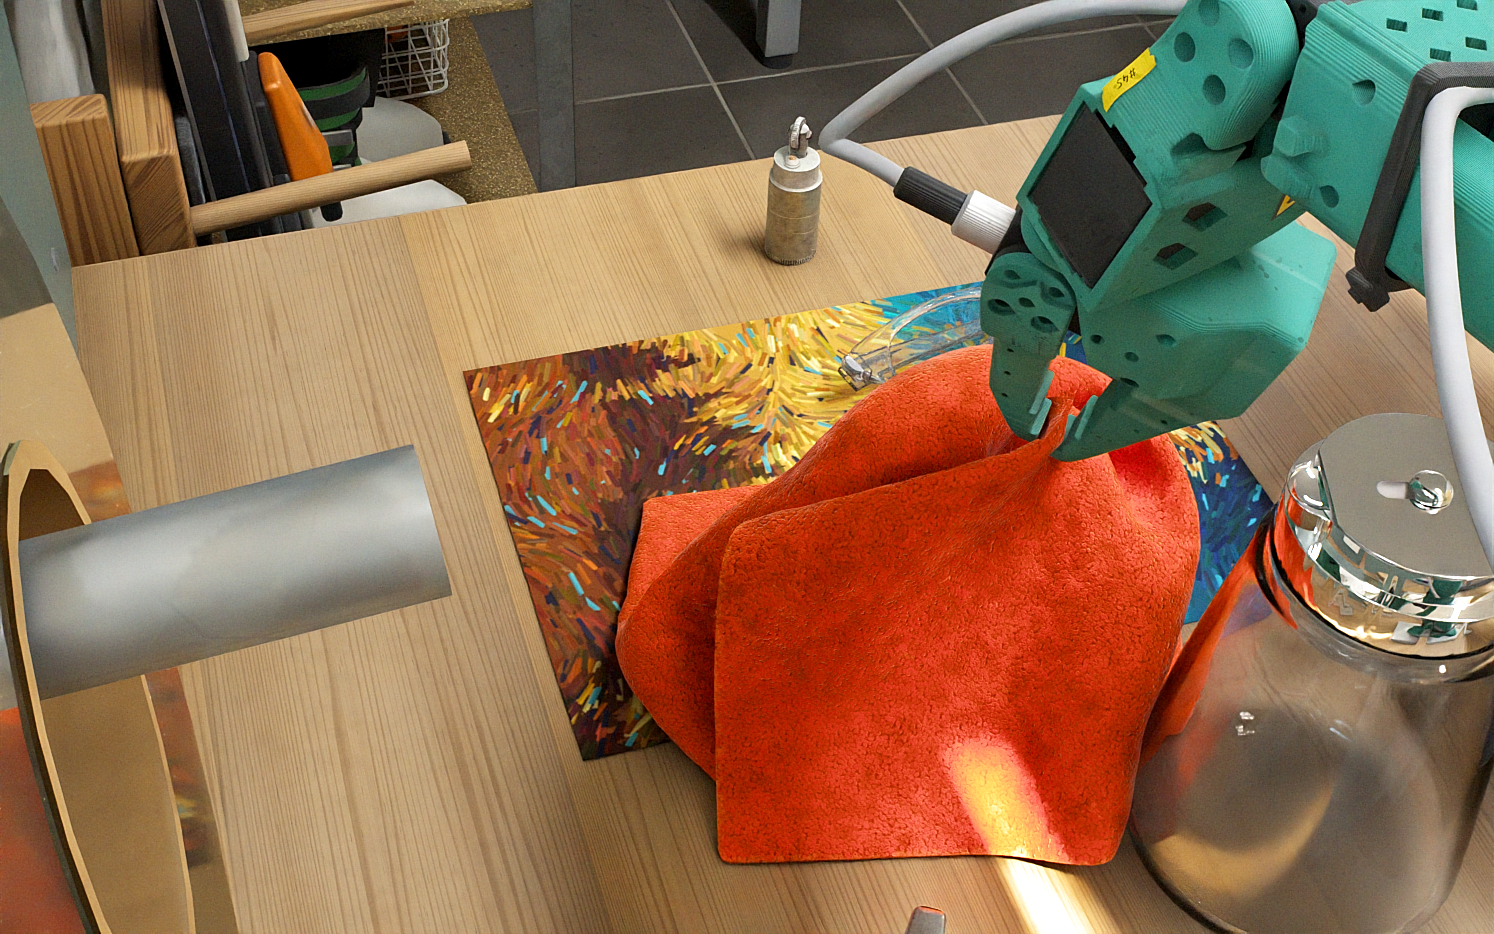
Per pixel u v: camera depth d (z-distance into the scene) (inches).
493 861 19.20
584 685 20.86
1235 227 14.07
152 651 4.35
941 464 18.61
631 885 19.04
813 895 19.01
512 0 64.19
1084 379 18.86
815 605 18.47
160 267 26.03
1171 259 14.34
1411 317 26.02
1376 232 11.55
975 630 19.09
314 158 41.84
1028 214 14.62
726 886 19.06
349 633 21.34
